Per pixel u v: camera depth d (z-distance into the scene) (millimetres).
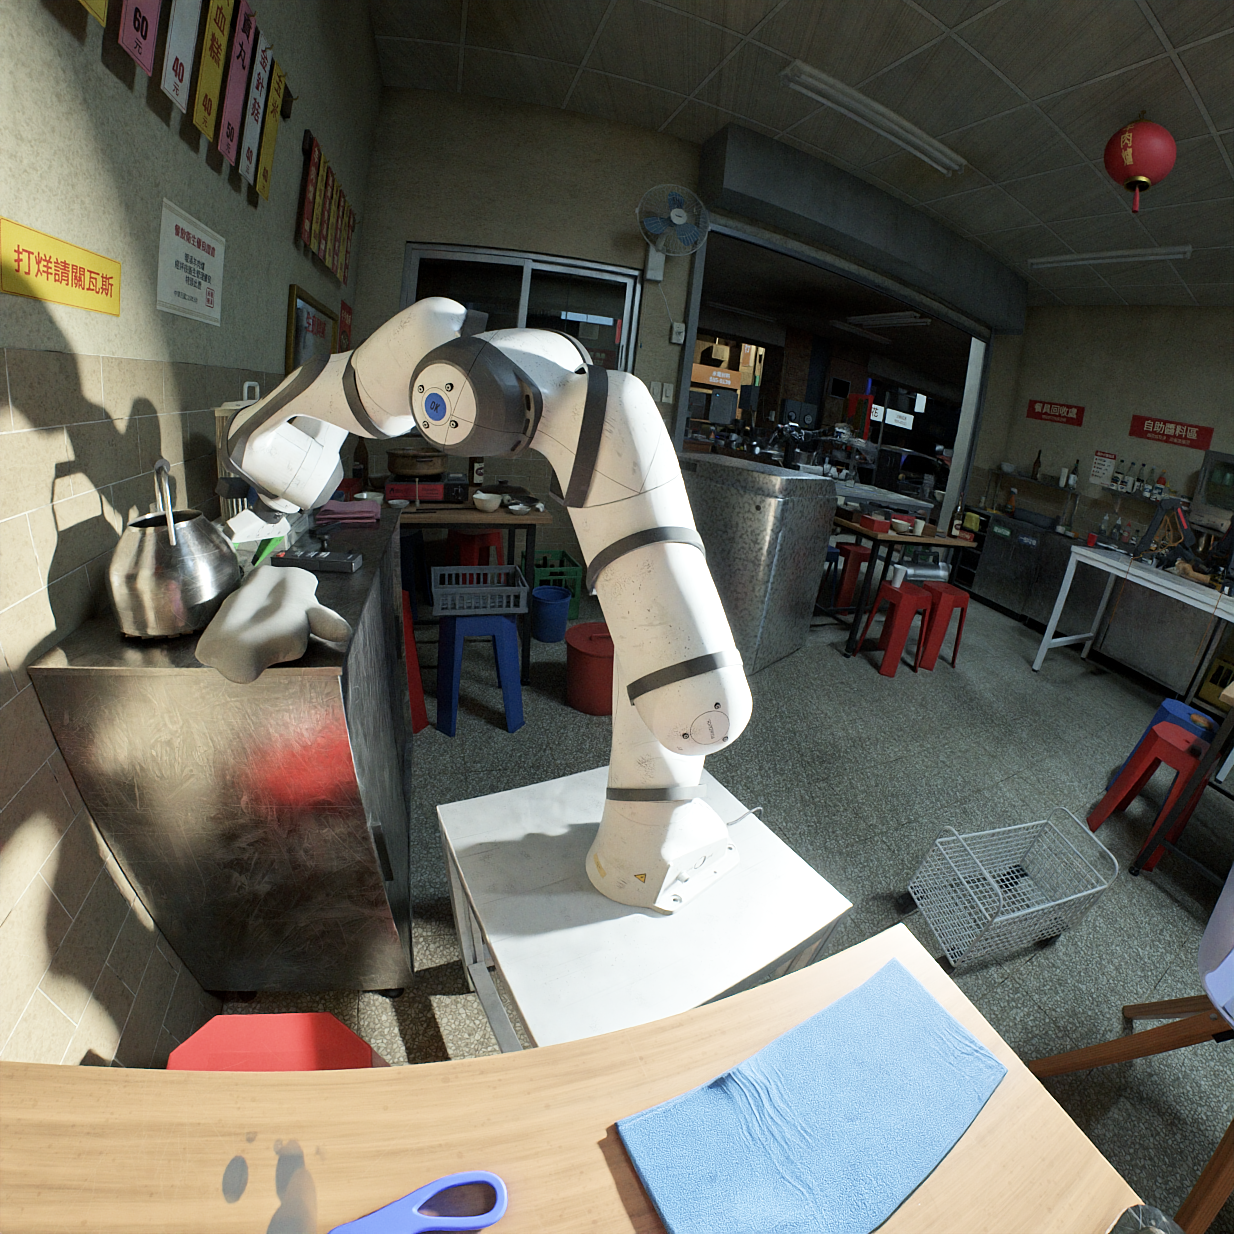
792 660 2671
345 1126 203
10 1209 95
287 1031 422
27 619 405
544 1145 218
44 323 382
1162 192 1457
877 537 2454
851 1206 177
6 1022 257
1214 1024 442
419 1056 733
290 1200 154
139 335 596
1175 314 2448
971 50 1175
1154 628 2580
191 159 599
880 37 1268
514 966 493
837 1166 202
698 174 2561
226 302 898
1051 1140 190
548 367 420
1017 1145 193
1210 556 1847
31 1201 102
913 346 6914
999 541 3905
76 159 352
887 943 379
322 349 1784
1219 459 2146
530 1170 201
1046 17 899
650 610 452
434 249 2358
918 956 362
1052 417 3693
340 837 627
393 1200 170
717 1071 275
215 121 629
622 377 410
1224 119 912
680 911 593
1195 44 726
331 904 667
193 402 830
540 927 550
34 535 417
